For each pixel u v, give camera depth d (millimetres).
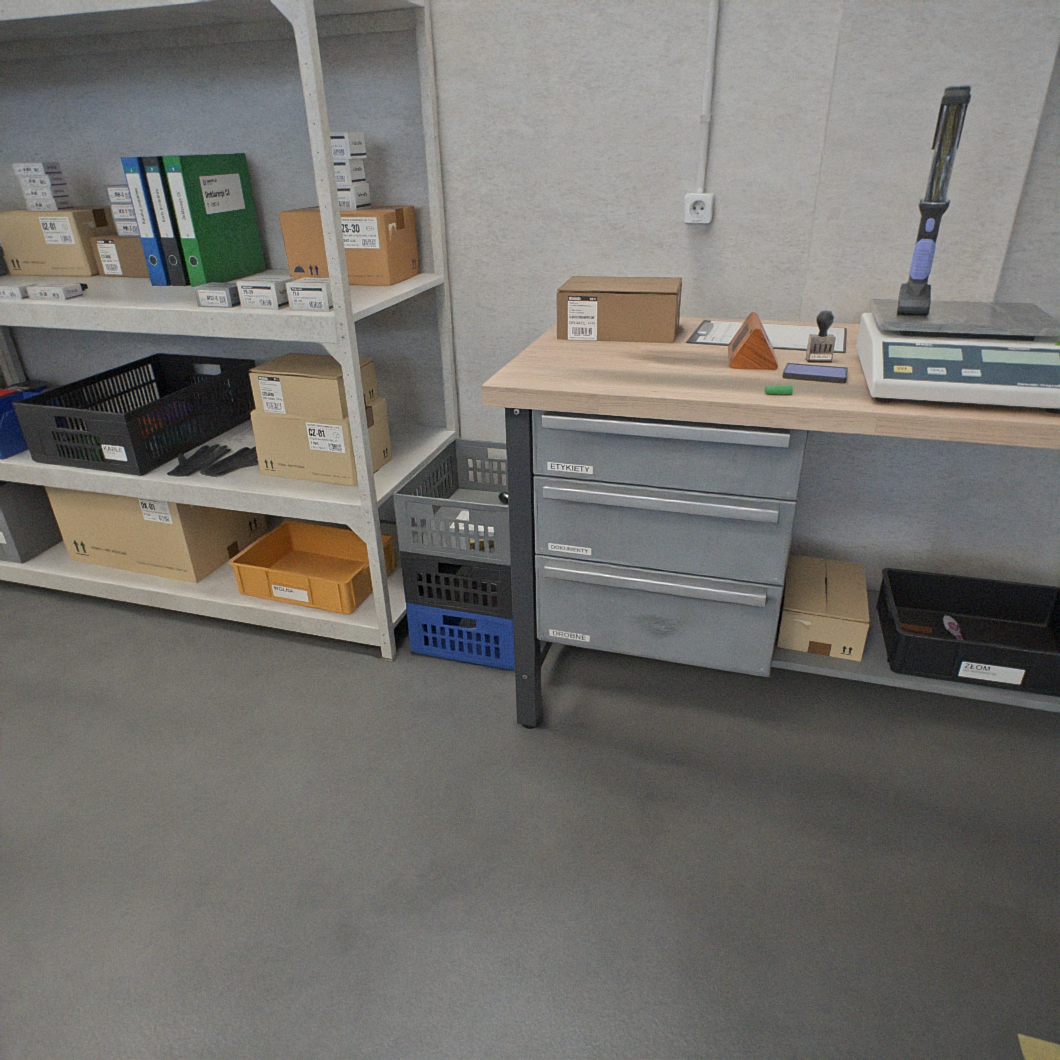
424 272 2165
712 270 1932
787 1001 1231
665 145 1836
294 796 1645
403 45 1911
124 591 2276
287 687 1976
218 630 2217
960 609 1826
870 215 1672
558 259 2036
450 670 2022
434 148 1954
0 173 2443
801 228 1829
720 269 1926
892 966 1278
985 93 1517
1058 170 1632
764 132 1763
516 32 1822
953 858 1464
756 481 1357
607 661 2039
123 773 1719
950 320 1276
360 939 1346
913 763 1685
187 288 2018
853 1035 1183
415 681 1985
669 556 1479
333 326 1657
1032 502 1954
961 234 1637
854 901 1387
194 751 1776
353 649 2117
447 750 1757
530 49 1830
